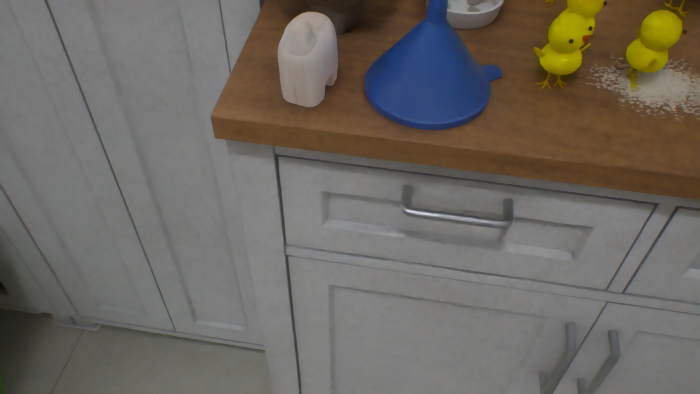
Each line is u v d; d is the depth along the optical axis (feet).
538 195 1.889
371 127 1.747
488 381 2.880
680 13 2.162
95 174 3.111
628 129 1.760
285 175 2.010
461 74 1.725
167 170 3.032
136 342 4.552
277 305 2.614
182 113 2.725
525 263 2.146
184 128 2.793
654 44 1.739
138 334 4.595
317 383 3.147
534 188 1.874
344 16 2.005
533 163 1.703
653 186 1.693
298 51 1.668
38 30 2.479
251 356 4.492
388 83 1.759
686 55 2.002
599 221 1.930
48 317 4.678
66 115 2.823
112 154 2.974
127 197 3.211
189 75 2.555
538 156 1.683
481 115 1.789
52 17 2.429
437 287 2.341
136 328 4.322
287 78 1.734
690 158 1.685
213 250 3.487
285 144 1.805
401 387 3.076
